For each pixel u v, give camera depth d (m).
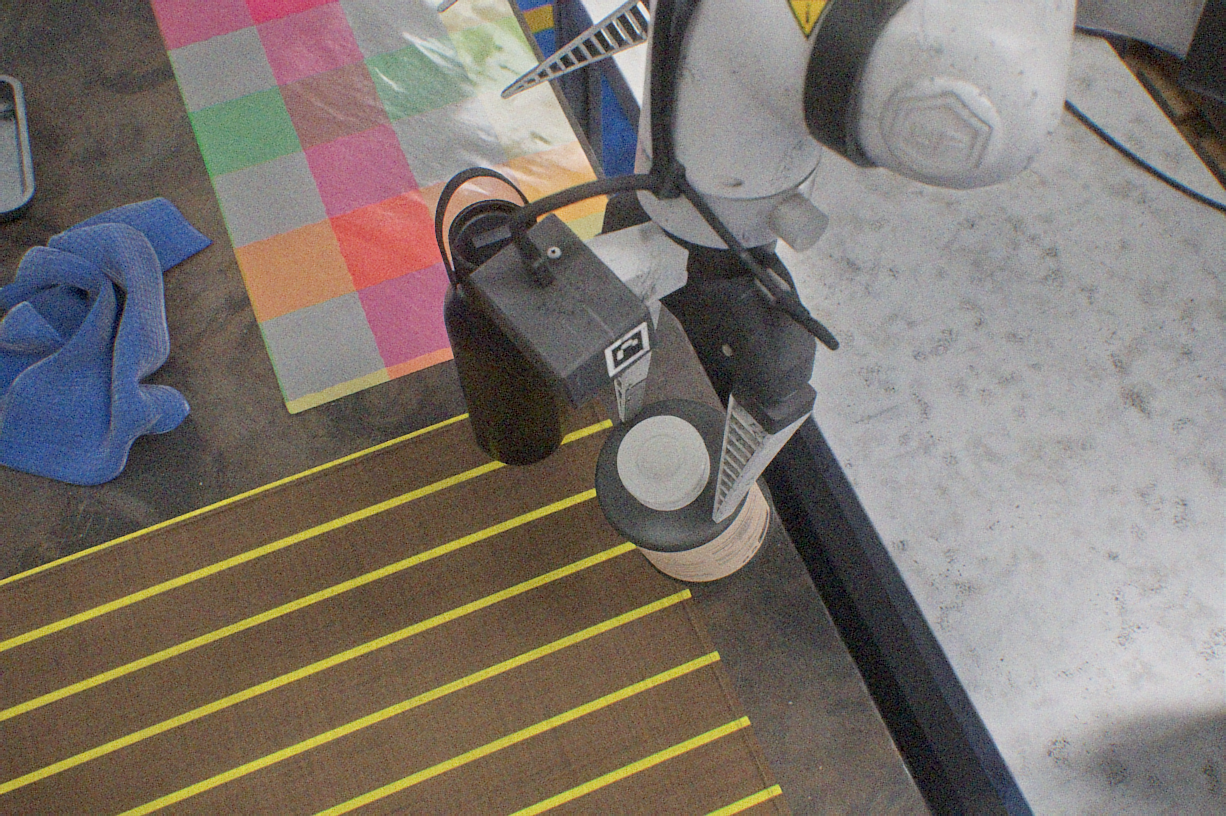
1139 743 0.951
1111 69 1.255
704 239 0.524
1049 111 0.419
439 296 0.968
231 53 1.081
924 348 1.109
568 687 0.828
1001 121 0.419
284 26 1.095
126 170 1.026
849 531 1.470
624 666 0.834
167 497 0.893
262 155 1.031
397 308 0.963
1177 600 1.003
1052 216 1.173
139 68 1.075
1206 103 1.870
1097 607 1.000
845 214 1.175
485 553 0.870
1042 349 1.108
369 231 0.996
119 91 1.064
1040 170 1.198
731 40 0.445
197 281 0.976
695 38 0.452
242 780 0.801
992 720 0.960
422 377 0.937
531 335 0.517
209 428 0.918
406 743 0.811
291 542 0.875
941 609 1.000
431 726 0.816
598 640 0.842
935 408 1.082
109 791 0.798
